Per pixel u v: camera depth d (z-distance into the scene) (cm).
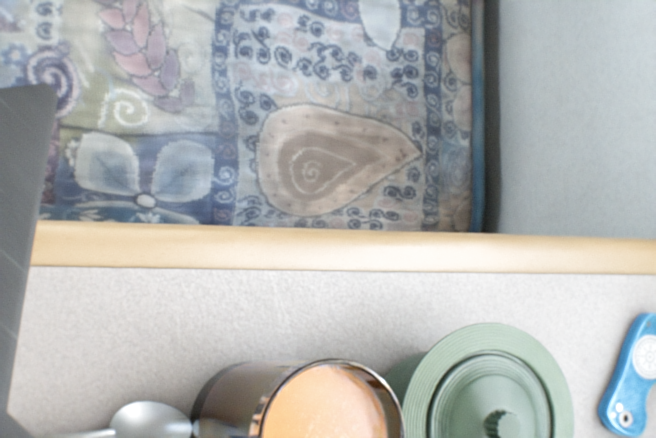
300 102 94.6
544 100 98.1
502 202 103.0
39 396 57.6
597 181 91.8
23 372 57.4
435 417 59.3
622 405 70.8
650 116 86.7
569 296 71.0
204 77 91.2
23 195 8.0
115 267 60.0
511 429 59.1
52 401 57.9
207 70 91.4
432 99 99.9
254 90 92.9
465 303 68.0
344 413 55.3
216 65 91.7
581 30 94.0
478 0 102.5
